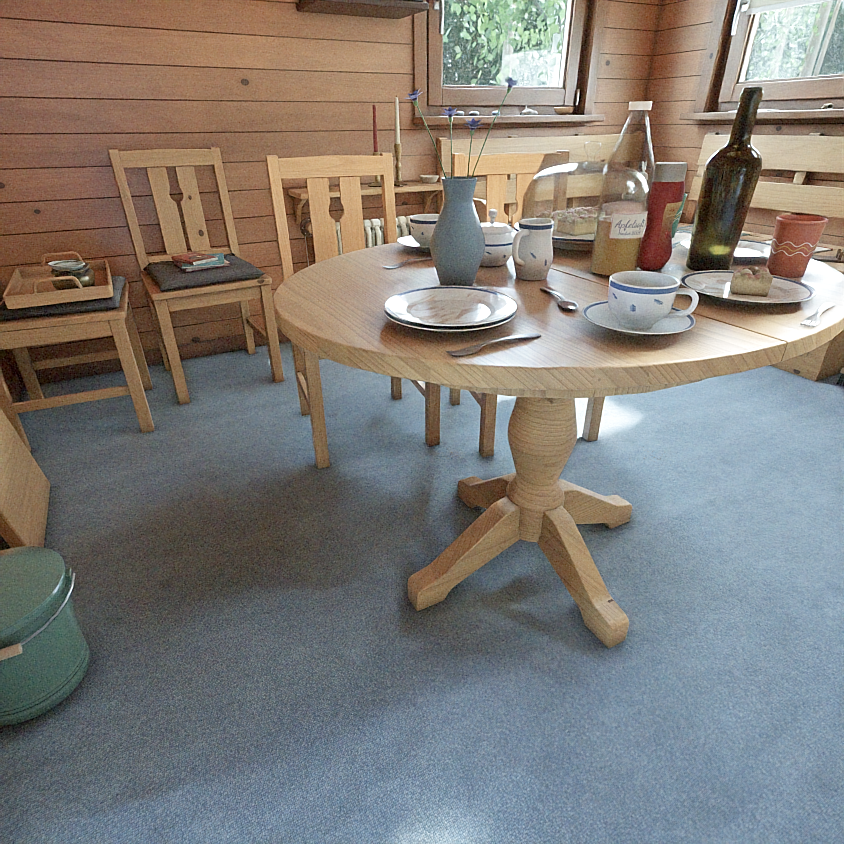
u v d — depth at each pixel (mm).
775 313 799
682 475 1684
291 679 1081
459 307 796
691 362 652
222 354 2584
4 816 879
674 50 2928
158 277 1982
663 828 854
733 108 2777
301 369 1952
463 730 989
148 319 2395
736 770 929
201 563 1365
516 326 760
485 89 2701
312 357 1550
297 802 889
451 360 655
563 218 1169
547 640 1156
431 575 1224
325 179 1730
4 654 898
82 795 903
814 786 908
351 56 2335
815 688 1060
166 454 1812
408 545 1415
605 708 1024
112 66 1987
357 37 2316
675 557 1371
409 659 1118
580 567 1173
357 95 2410
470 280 929
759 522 1488
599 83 2957
